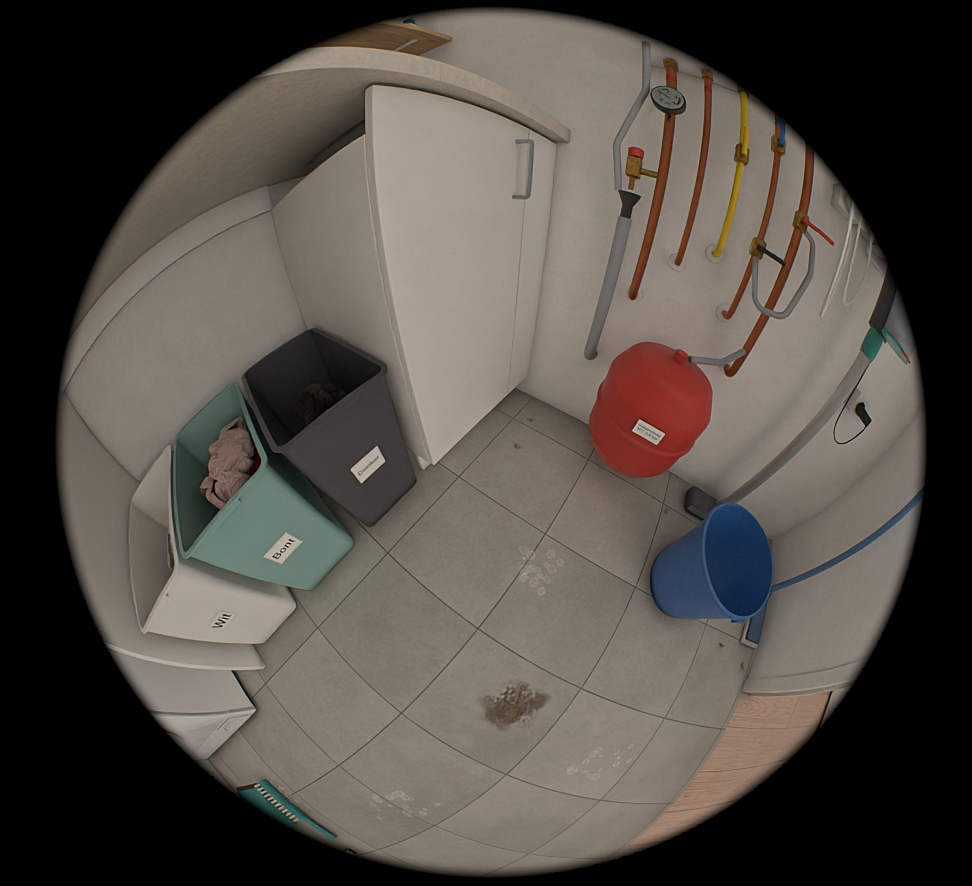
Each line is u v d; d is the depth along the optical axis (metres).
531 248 0.496
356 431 0.423
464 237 0.335
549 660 0.433
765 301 0.277
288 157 0.159
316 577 0.489
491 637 0.471
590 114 0.199
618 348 0.627
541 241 0.510
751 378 0.404
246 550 0.282
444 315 0.411
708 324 0.417
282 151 0.126
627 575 0.555
